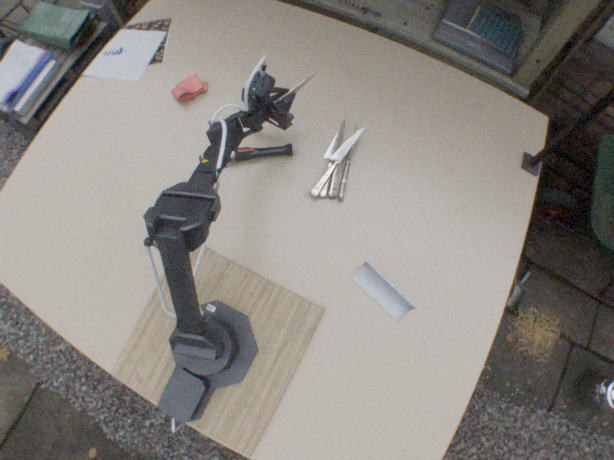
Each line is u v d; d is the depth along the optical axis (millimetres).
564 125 1809
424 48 1205
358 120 994
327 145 967
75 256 861
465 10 1176
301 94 1018
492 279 860
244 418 741
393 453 730
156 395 749
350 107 1007
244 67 1049
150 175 935
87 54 2201
